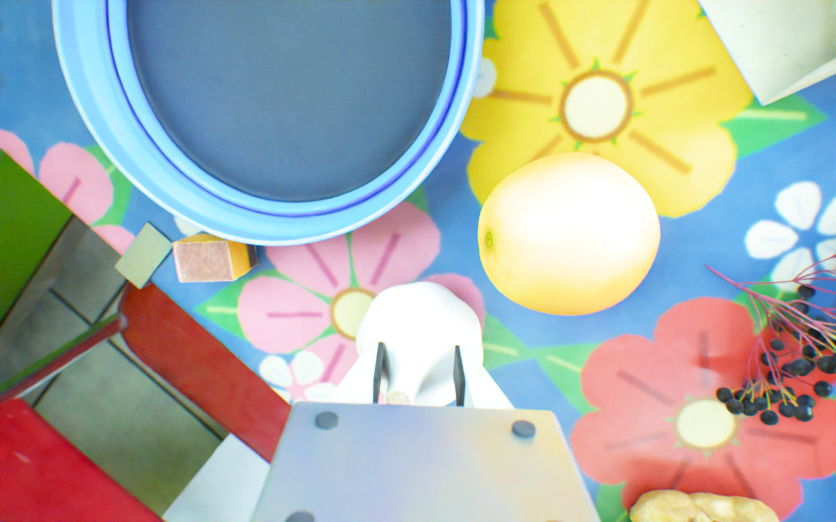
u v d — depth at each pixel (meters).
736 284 0.248
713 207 0.247
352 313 0.291
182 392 0.696
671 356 0.268
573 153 0.218
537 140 0.252
